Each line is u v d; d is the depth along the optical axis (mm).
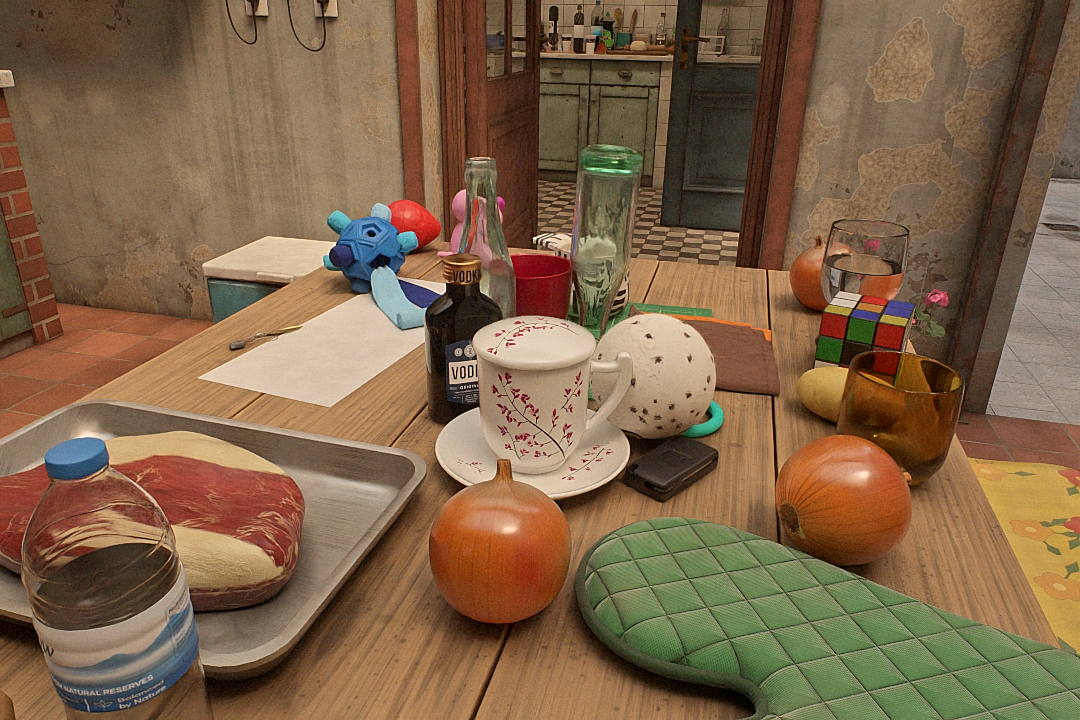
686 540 462
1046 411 2340
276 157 2594
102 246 2923
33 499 475
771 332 858
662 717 377
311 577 463
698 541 461
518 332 534
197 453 513
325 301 927
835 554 457
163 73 2582
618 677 399
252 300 2332
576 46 5226
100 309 3027
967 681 365
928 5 1962
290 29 2412
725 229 4335
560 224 4434
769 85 2266
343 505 532
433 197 2583
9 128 2485
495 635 425
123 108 2672
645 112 5300
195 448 518
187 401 679
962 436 2187
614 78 5259
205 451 515
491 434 552
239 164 2640
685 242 4108
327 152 2540
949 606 453
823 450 468
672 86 4130
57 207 2907
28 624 414
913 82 2035
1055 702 355
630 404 576
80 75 2665
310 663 405
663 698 387
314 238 2676
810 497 456
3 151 2474
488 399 542
